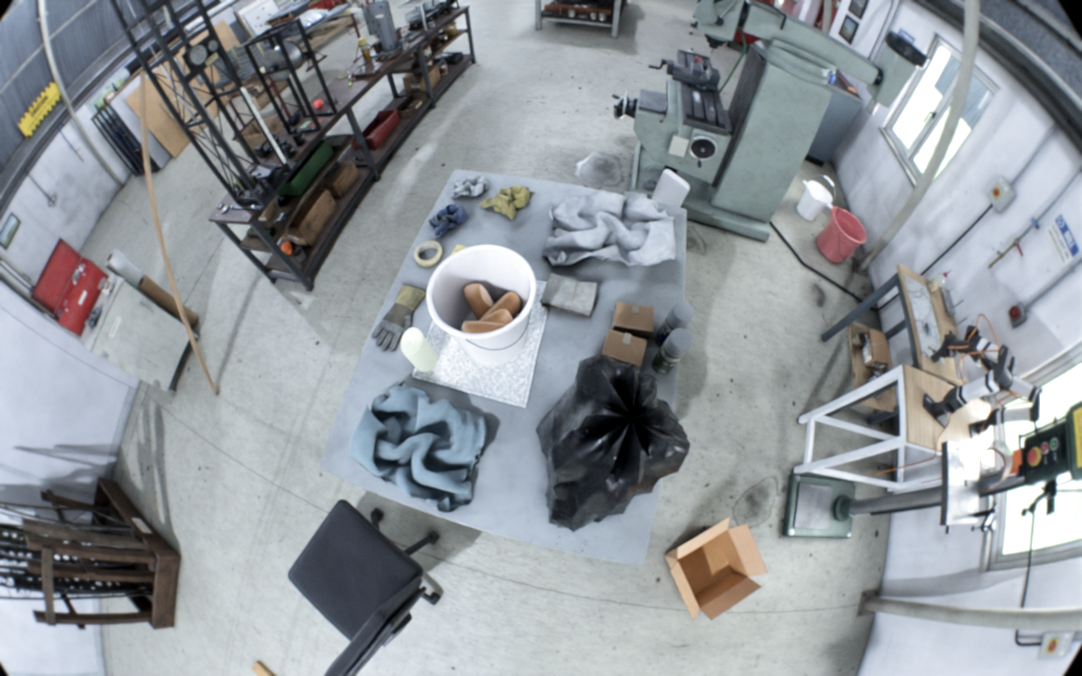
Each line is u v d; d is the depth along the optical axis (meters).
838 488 1.513
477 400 1.078
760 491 1.605
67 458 1.102
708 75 1.605
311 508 1.615
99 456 1.442
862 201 2.261
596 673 1.271
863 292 2.095
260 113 3.487
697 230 2.300
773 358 1.907
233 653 1.175
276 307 2.136
